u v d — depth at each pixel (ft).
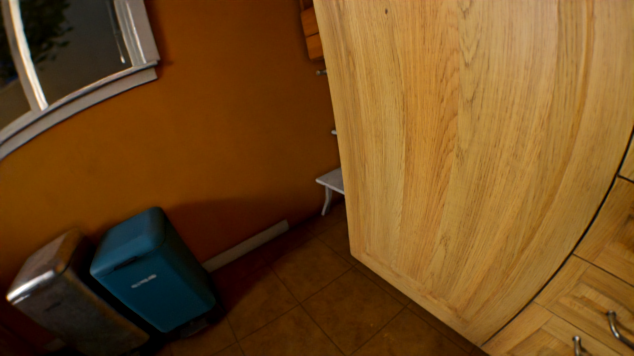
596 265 0.560
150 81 2.065
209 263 3.511
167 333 2.362
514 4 0.470
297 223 4.345
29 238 1.675
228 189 3.255
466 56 0.792
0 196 1.294
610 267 0.481
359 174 2.028
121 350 2.009
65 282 1.419
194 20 2.000
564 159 0.618
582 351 0.609
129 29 1.811
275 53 2.762
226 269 3.613
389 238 2.074
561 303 0.761
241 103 2.834
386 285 2.795
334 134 3.973
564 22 0.351
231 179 3.220
